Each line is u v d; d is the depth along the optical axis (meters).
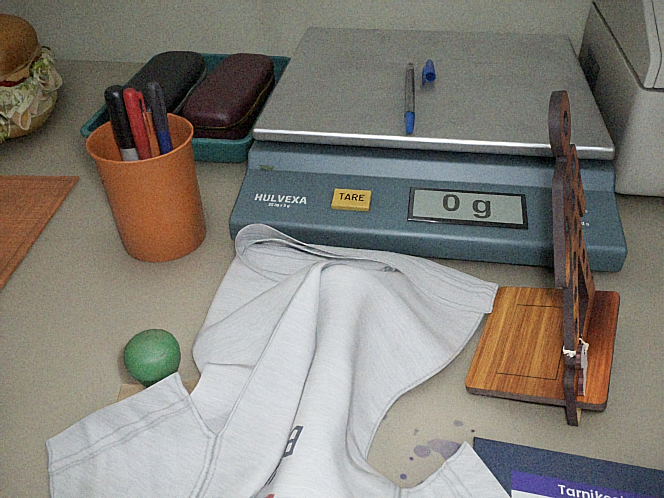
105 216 0.530
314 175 0.500
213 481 0.320
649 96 0.464
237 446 0.329
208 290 0.452
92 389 0.382
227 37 0.789
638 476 0.310
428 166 0.490
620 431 0.349
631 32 0.495
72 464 0.337
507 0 0.707
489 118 0.507
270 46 0.787
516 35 0.658
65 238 0.506
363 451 0.336
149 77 0.652
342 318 0.330
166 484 0.322
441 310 0.422
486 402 0.367
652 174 0.502
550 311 0.403
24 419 0.365
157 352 0.318
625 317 0.419
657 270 0.457
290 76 0.586
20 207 0.538
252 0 0.753
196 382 0.363
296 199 0.481
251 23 0.772
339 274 0.356
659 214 0.513
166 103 0.609
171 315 0.432
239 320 0.387
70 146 0.631
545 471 0.314
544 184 0.477
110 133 0.463
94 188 0.566
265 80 0.660
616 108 0.518
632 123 0.483
